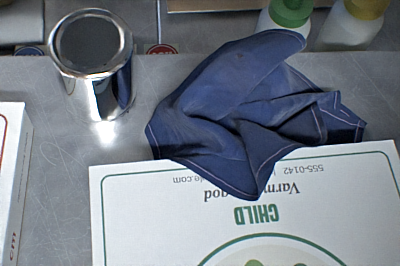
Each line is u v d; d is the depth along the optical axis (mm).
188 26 722
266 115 422
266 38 435
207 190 394
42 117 466
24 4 716
